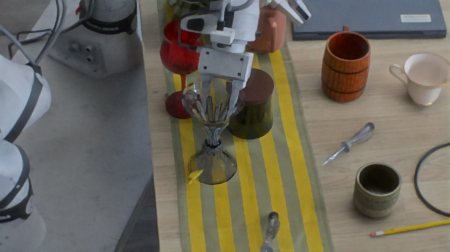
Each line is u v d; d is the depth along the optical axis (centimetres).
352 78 204.0
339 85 205.6
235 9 180.9
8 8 339.1
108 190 217.2
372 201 184.7
